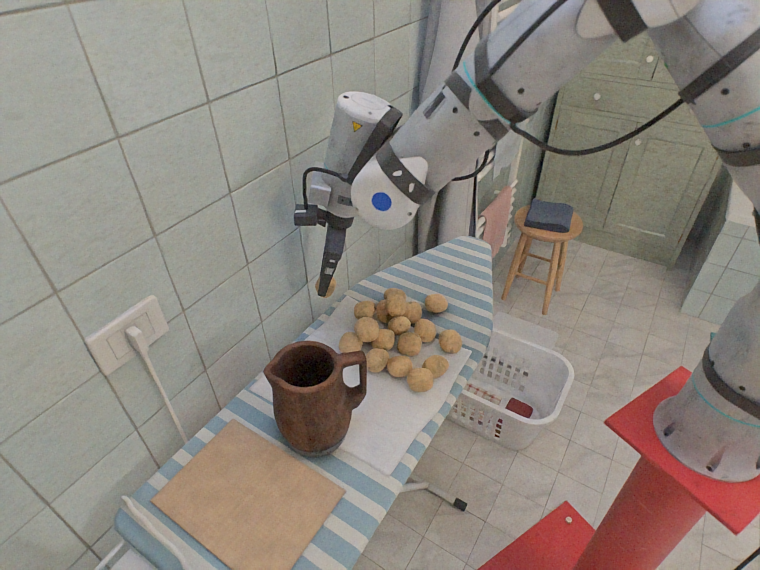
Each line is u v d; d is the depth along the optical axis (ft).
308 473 2.556
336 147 2.549
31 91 1.711
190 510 2.418
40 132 1.778
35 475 2.228
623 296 7.928
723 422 2.258
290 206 3.152
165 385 2.735
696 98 1.821
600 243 8.944
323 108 3.107
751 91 1.692
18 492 2.184
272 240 3.111
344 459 2.629
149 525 2.274
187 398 2.925
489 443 5.884
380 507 2.419
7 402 2.006
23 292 1.914
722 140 1.858
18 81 1.669
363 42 3.242
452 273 3.880
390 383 3.025
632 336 7.215
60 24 1.719
